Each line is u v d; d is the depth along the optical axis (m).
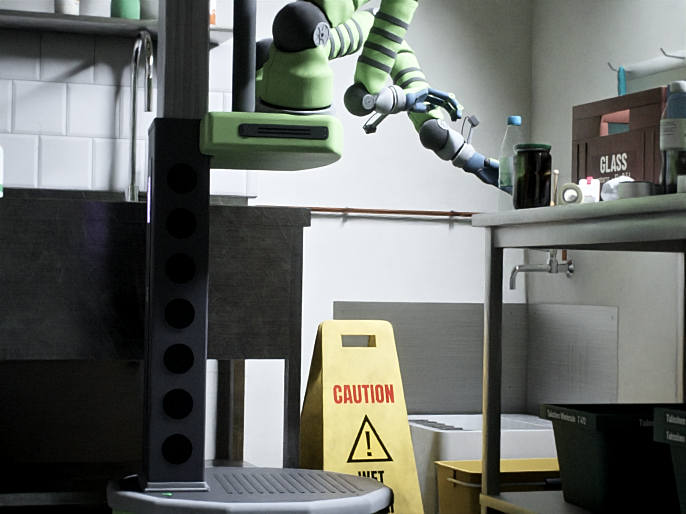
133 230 3.578
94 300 3.545
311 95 3.039
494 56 4.569
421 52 4.491
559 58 4.432
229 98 4.287
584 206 2.979
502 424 4.402
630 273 4.006
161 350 3.116
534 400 4.535
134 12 4.058
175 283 3.122
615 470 3.149
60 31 4.116
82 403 4.147
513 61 4.589
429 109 3.454
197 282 3.132
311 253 4.369
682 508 2.878
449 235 4.512
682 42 3.784
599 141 3.453
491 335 3.457
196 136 3.137
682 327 3.627
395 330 4.449
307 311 4.363
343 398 3.897
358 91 3.292
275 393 4.328
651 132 3.240
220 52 4.281
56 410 4.123
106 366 4.170
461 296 4.522
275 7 4.344
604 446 3.139
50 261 3.513
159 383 3.114
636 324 3.970
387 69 3.298
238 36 3.256
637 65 3.984
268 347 3.682
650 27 3.936
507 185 3.409
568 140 4.366
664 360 3.832
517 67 4.593
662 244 3.615
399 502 3.874
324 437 3.845
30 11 3.910
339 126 3.099
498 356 3.462
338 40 3.649
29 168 4.101
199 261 3.134
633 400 3.976
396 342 4.450
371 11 3.775
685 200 2.624
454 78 4.524
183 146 3.131
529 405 4.567
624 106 3.351
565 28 4.400
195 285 3.131
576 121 3.560
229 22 4.299
